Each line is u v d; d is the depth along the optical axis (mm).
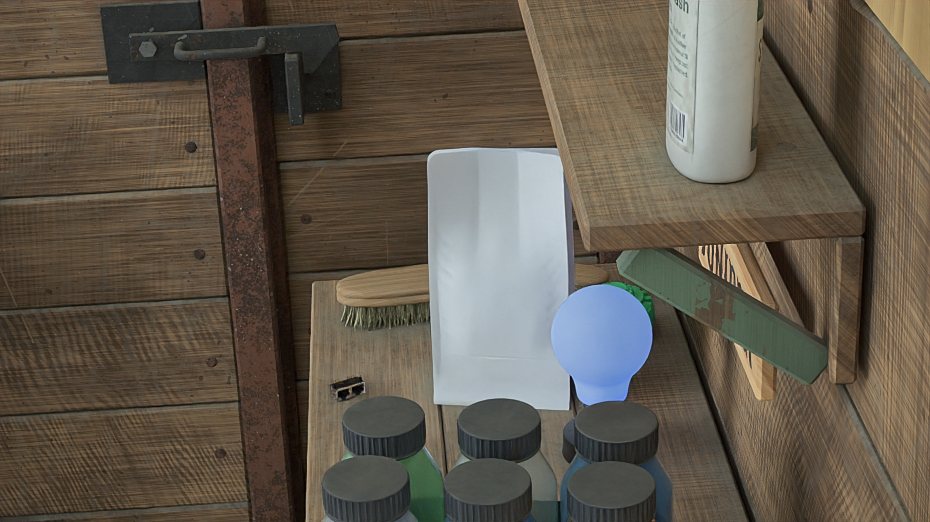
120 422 2360
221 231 2261
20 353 2315
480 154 1851
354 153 2324
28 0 2129
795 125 1364
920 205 1136
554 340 1772
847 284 1259
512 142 2330
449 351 1919
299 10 2244
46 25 2142
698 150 1266
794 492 1548
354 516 1408
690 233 1237
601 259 2397
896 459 1227
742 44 1232
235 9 2138
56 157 2209
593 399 1790
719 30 1227
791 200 1249
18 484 2389
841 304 1265
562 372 1907
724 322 1279
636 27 1567
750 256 1391
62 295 2283
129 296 2288
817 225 1240
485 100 2305
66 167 2215
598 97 1429
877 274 1247
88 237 2253
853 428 1330
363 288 2069
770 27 1544
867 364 1289
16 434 2359
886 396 1243
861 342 1302
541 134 2328
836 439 1385
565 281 1869
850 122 1296
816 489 1463
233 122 2194
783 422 1577
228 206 2238
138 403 2353
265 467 2389
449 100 2302
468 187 1865
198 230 2257
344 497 1406
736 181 1280
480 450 1480
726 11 1221
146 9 2134
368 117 2306
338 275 2393
